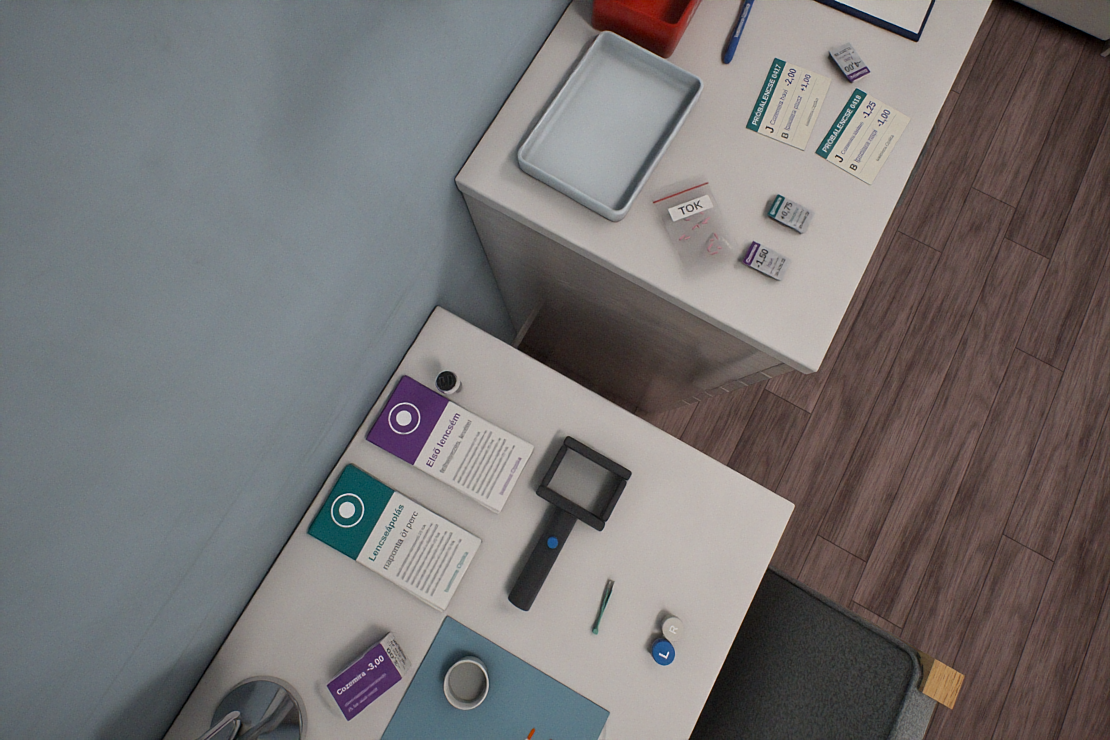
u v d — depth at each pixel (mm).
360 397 647
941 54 606
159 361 327
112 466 336
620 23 581
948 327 1491
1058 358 1474
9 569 304
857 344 1480
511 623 642
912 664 495
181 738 616
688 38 608
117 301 280
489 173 574
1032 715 1298
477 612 644
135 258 277
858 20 614
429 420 678
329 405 579
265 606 645
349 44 338
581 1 618
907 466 1415
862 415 1441
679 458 681
